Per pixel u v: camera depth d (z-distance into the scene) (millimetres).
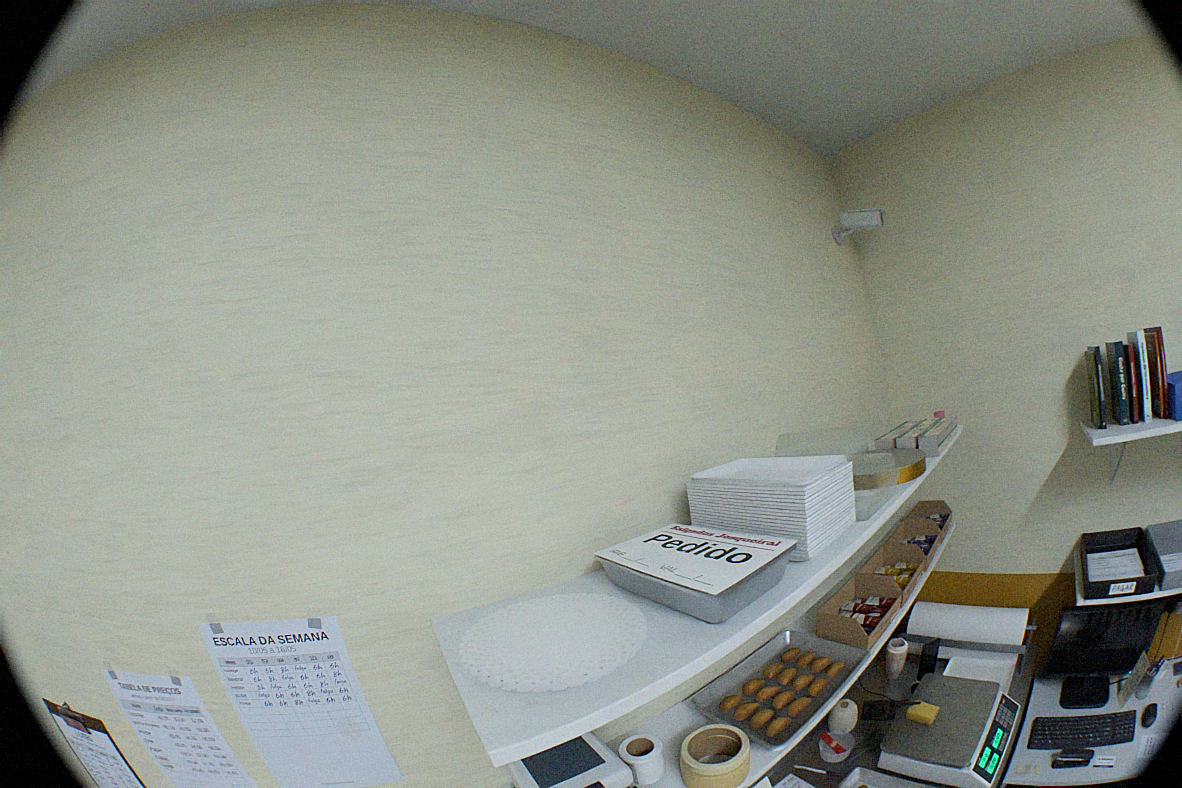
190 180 306
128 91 183
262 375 370
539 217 599
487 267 545
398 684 389
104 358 229
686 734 509
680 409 691
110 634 155
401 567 429
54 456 151
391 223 477
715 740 447
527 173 598
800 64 801
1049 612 620
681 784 392
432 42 526
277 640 319
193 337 318
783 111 1026
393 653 397
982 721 439
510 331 551
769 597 382
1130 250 381
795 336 924
